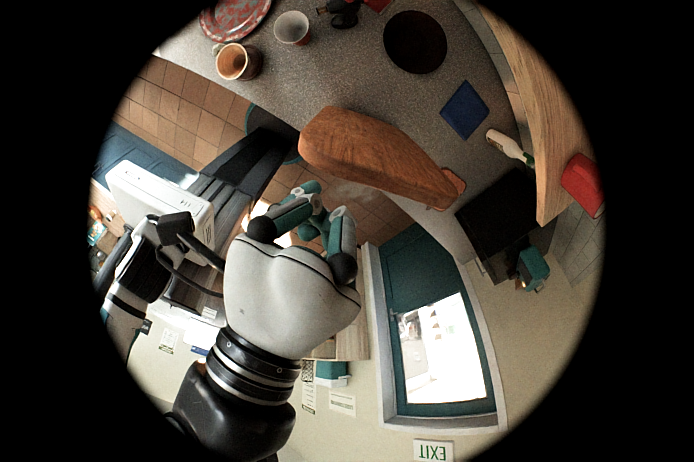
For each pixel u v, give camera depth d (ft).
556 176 0.492
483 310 2.828
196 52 0.723
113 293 0.374
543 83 0.224
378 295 6.044
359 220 6.652
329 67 1.105
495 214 1.777
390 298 5.991
